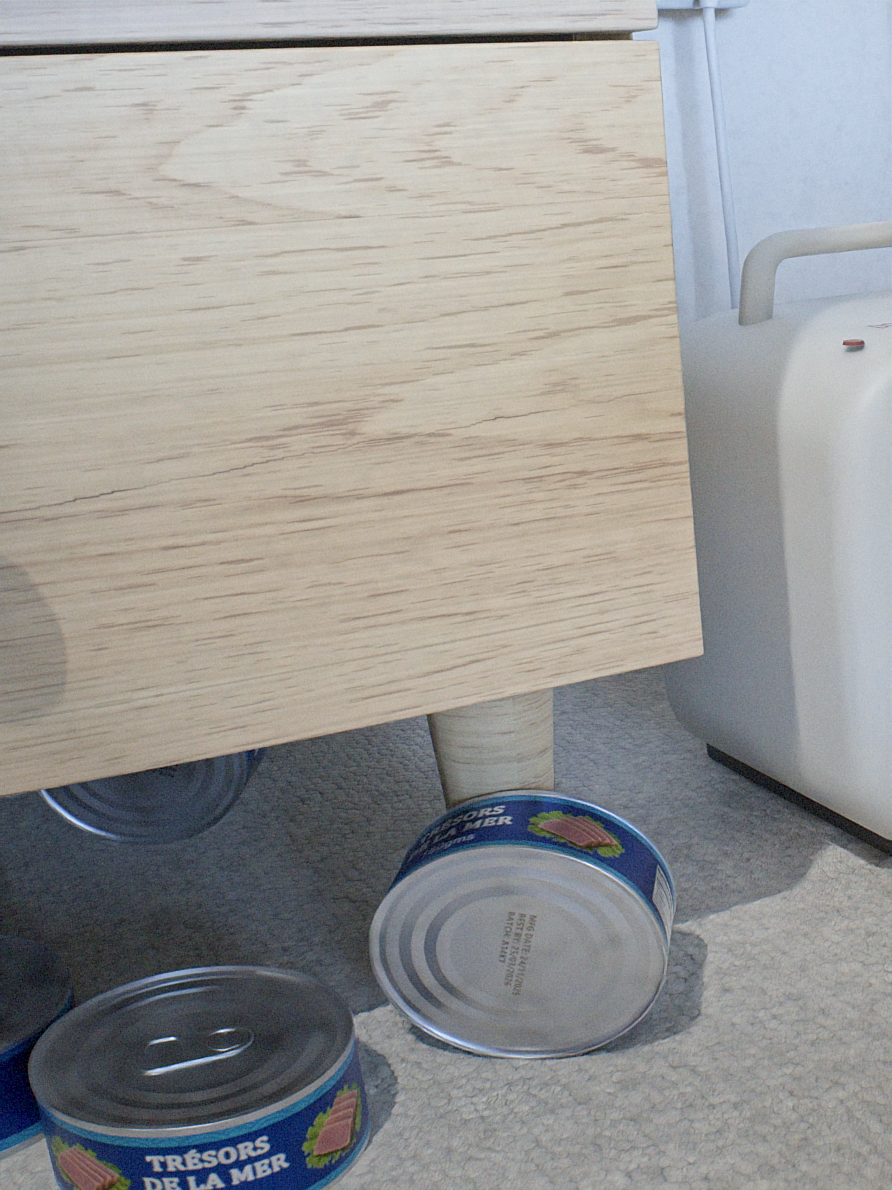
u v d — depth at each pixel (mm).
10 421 373
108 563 384
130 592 387
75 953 514
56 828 616
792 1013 472
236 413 399
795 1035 459
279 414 405
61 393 378
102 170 382
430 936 449
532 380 438
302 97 406
